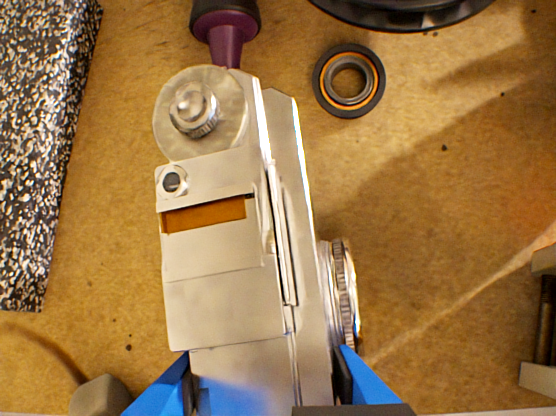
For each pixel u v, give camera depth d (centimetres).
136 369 23.4
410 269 20.7
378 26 19.6
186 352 16.0
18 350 25.1
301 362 13.8
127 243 24.0
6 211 22.1
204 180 13.0
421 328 20.5
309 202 14.1
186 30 24.0
